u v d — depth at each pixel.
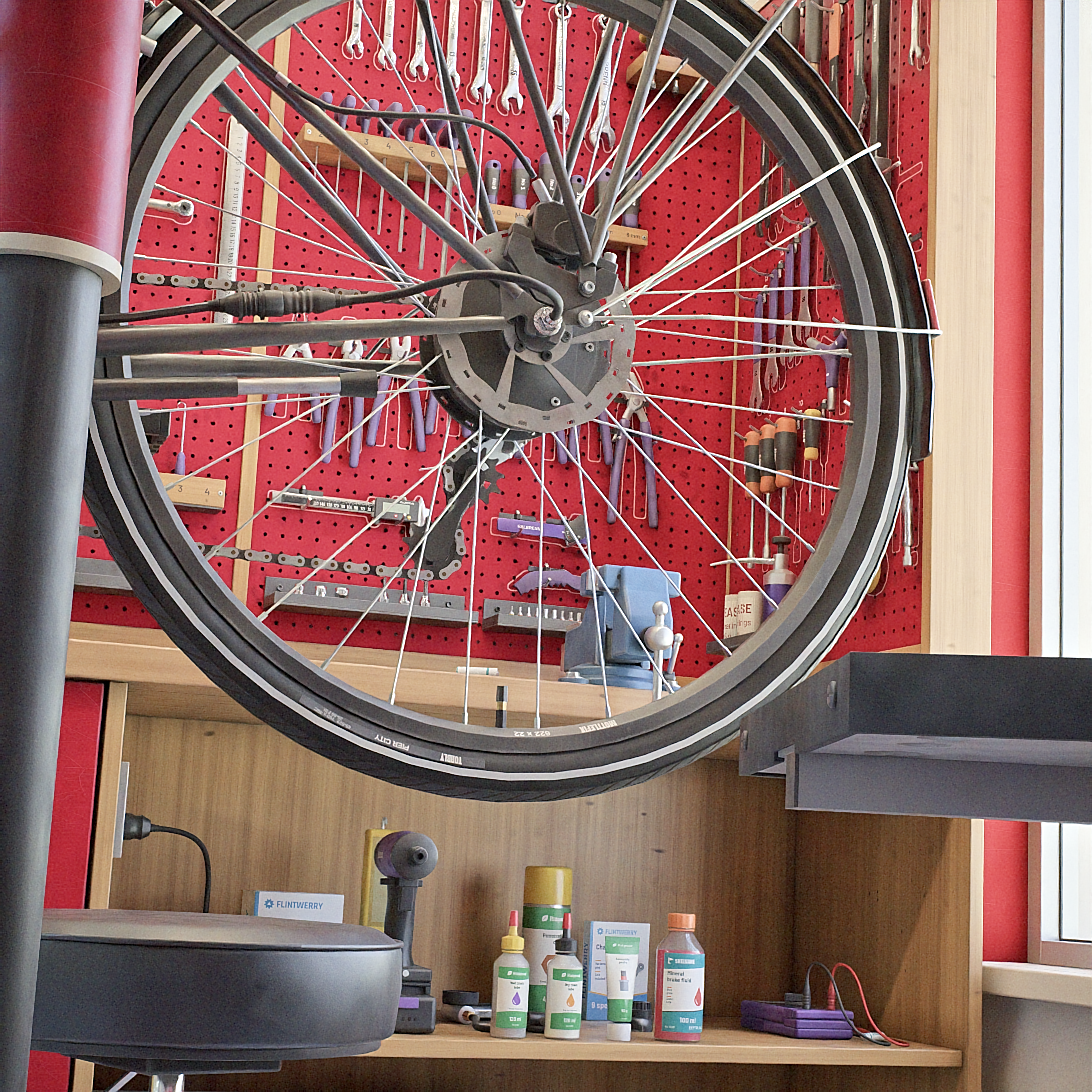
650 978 2.708
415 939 2.600
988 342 2.473
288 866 2.556
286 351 2.759
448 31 2.927
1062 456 2.657
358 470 2.789
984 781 1.030
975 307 2.474
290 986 1.383
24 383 0.906
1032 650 2.625
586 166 2.990
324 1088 2.529
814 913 2.739
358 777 2.607
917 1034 2.447
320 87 2.857
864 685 0.859
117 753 2.039
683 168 3.049
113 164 0.942
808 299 2.808
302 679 1.367
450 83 1.572
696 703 1.470
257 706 1.355
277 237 2.799
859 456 1.554
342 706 1.375
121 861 2.483
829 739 0.906
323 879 2.570
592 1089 2.655
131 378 1.315
